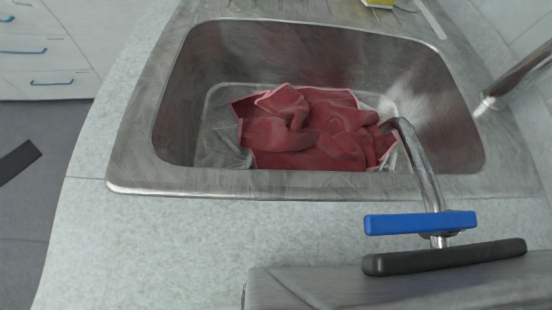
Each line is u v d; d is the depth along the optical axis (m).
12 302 0.835
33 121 1.204
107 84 0.308
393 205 0.279
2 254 0.904
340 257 0.249
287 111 0.469
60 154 1.146
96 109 0.290
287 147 0.445
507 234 0.278
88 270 0.211
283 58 0.487
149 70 0.320
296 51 0.469
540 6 0.325
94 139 0.272
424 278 0.079
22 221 0.975
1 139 1.133
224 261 0.235
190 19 0.380
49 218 1.003
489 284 0.051
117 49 0.892
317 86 0.568
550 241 0.280
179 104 0.373
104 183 0.252
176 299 0.213
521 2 0.350
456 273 0.080
